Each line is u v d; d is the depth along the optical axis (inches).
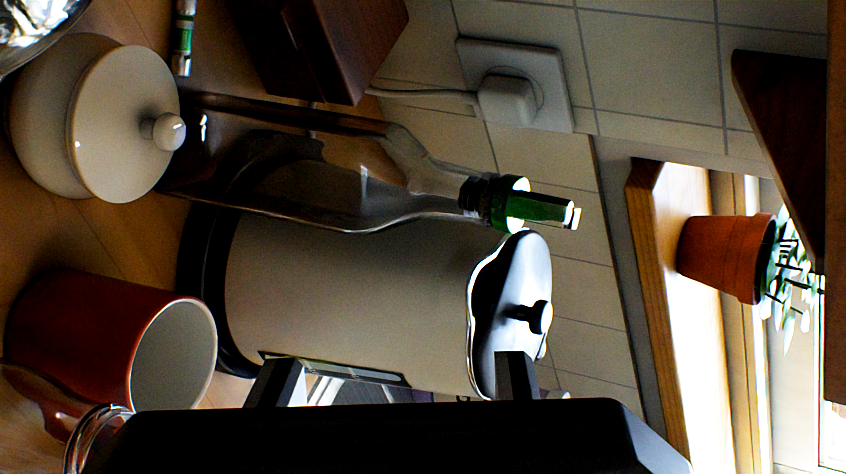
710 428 52.00
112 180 26.31
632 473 8.25
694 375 47.46
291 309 32.65
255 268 32.85
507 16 35.48
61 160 25.89
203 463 8.43
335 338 32.48
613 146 38.55
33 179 26.62
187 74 31.40
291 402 10.77
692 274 41.61
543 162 40.10
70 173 26.11
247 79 34.64
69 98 25.48
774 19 31.43
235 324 33.66
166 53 31.35
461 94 37.54
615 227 41.81
